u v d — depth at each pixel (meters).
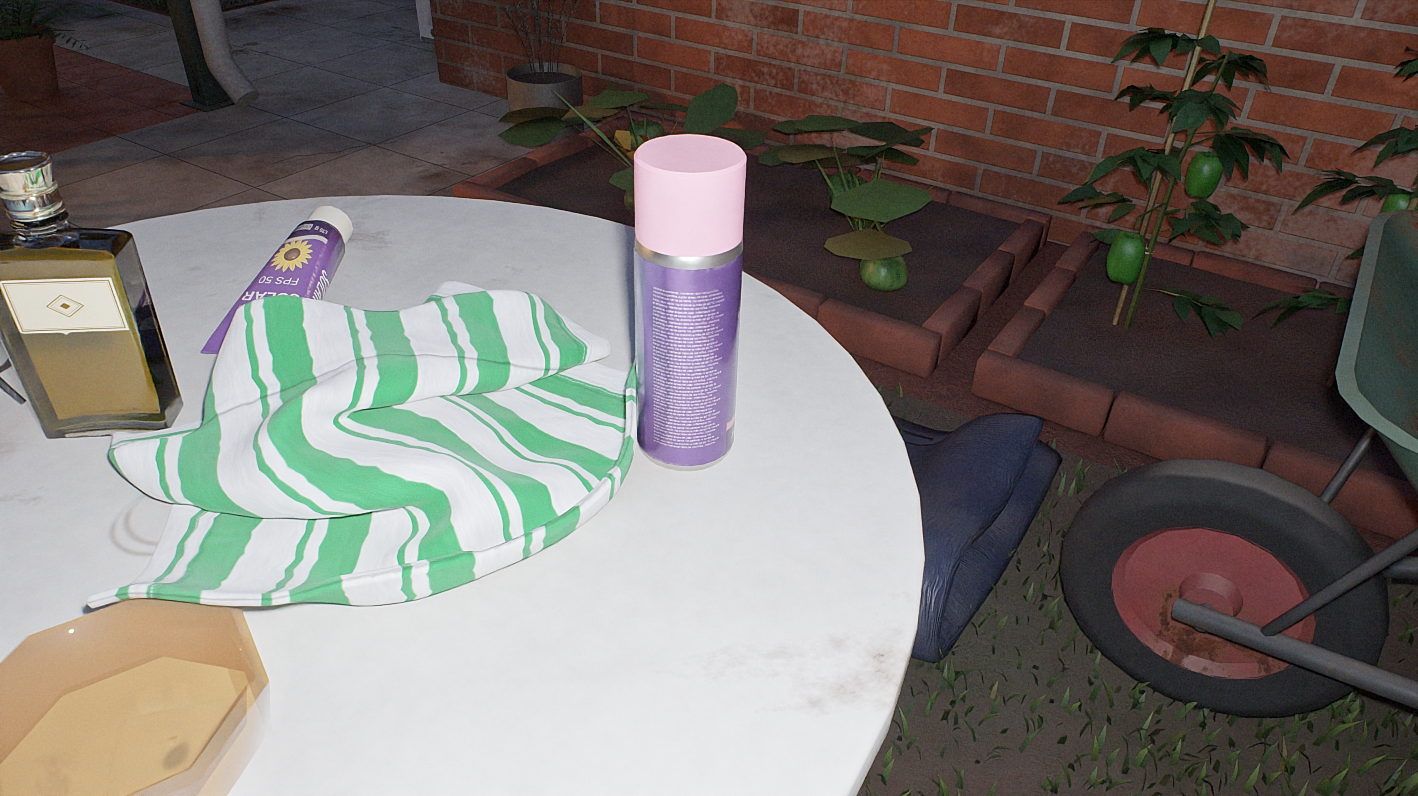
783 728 0.388
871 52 2.497
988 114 2.405
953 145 2.490
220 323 0.609
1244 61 1.722
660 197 0.436
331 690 0.397
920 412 1.829
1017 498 1.557
